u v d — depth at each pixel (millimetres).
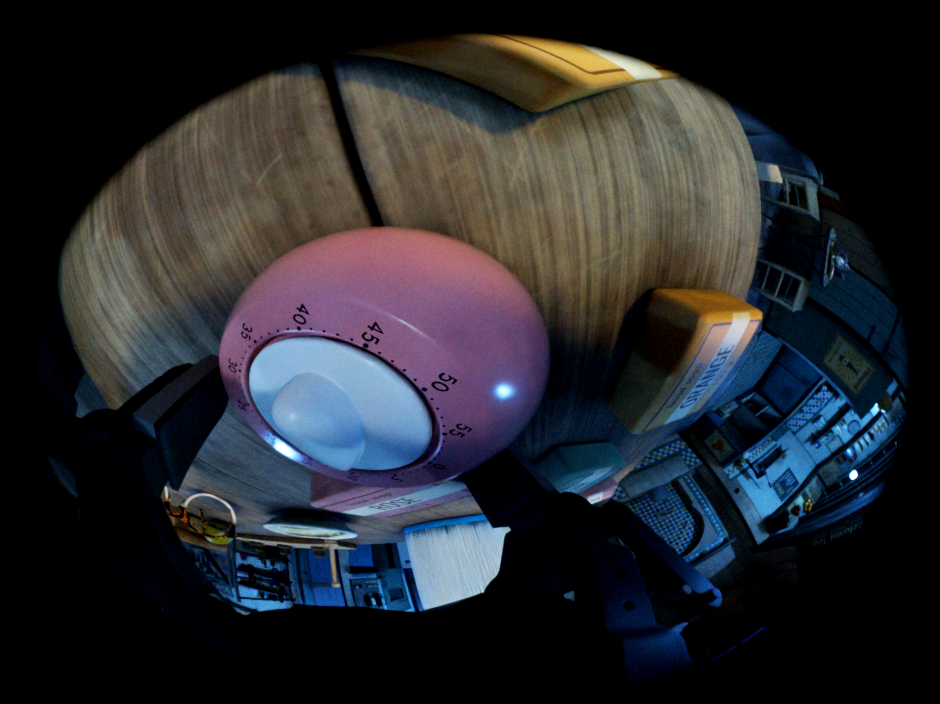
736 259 69
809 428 1660
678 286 78
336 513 203
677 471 2244
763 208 548
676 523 2036
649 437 198
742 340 70
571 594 2598
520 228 56
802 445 1761
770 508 1389
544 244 61
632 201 51
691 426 2712
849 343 476
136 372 53
